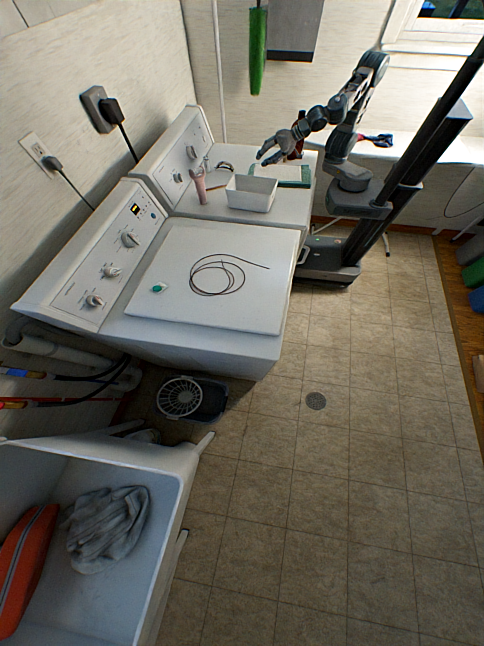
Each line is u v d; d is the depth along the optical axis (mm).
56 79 655
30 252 688
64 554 710
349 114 984
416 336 1673
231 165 1114
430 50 1106
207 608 1024
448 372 1545
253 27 1102
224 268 805
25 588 565
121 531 699
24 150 616
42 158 659
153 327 723
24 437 802
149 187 894
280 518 1174
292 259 837
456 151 1291
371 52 831
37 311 560
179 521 680
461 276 1946
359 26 1094
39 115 633
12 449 634
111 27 785
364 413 1419
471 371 1549
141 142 1056
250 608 1024
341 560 1100
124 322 732
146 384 1499
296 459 1300
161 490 788
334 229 2222
